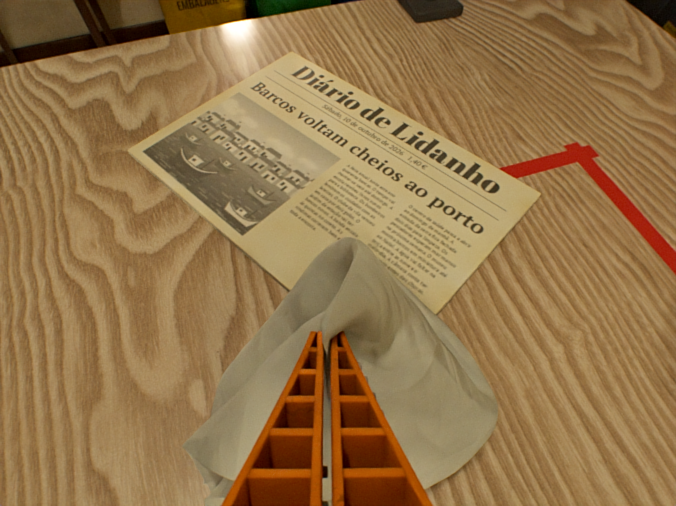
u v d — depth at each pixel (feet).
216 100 1.398
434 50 1.584
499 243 1.124
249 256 1.085
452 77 1.498
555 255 1.105
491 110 1.405
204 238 1.131
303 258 1.075
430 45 1.601
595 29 1.671
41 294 1.042
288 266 1.062
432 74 1.506
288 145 1.287
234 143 1.291
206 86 1.469
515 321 1.007
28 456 0.847
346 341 0.424
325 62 1.542
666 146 1.322
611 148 1.315
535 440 0.867
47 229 1.146
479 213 1.151
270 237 1.108
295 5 5.248
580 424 0.883
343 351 0.408
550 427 0.880
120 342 0.977
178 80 1.487
